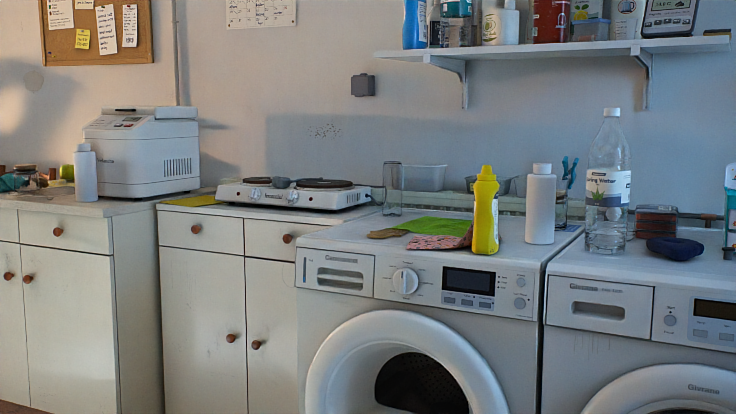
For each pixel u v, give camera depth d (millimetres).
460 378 1501
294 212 2092
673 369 1309
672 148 1910
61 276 2262
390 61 2265
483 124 2146
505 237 1708
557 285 1417
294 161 2487
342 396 1698
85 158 2238
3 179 2495
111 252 2155
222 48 2571
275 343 2125
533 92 2064
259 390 2178
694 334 1302
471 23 2124
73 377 2296
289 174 2504
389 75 2272
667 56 1887
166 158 2343
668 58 1887
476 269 1495
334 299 1676
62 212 2197
